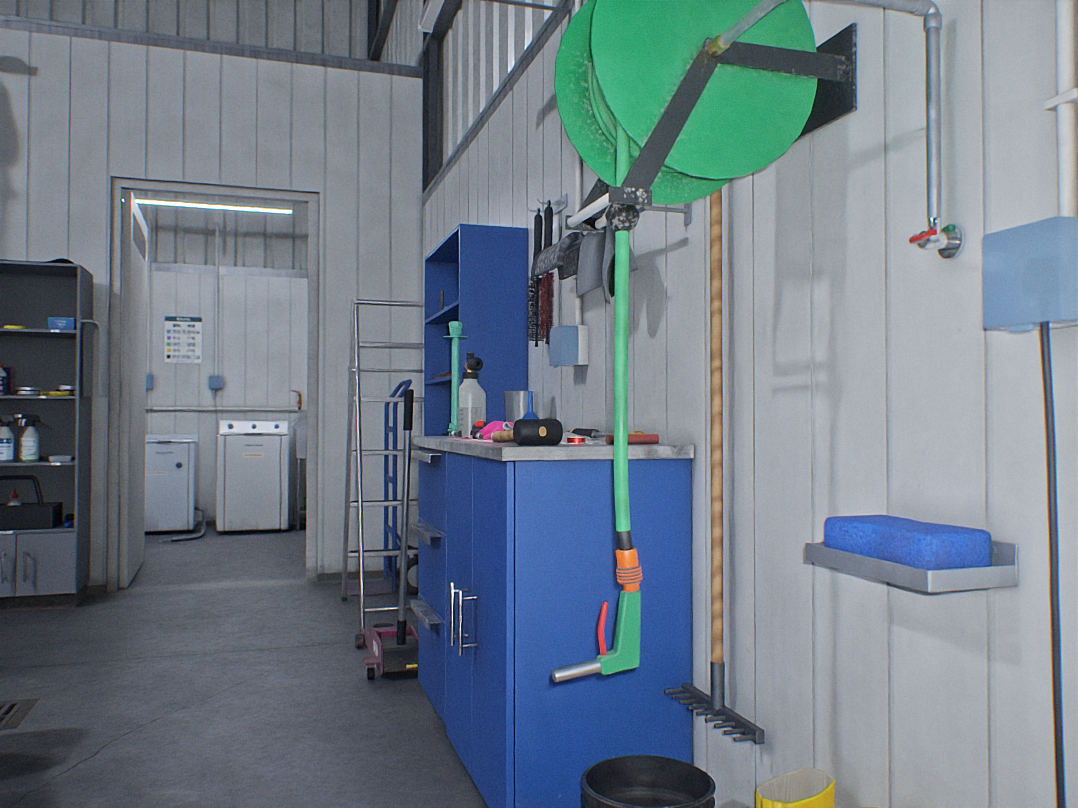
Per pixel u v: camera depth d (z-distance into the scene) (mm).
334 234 5065
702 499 1870
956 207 1188
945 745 1200
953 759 1186
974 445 1155
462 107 4555
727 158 1343
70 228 4646
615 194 1273
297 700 2889
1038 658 1058
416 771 2308
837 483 1430
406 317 5184
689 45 1327
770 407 1621
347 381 5072
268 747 2476
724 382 1784
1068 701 1018
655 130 1294
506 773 1773
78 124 4668
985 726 1134
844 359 1415
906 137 1282
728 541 1764
